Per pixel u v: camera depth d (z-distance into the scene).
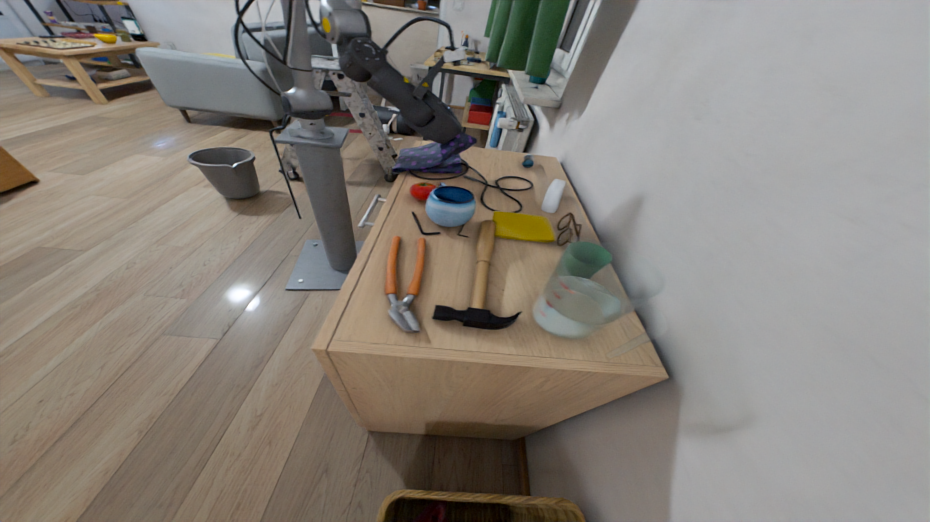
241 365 1.025
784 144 0.339
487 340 0.422
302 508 0.764
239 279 1.312
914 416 0.219
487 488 0.842
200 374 0.987
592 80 0.898
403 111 0.658
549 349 0.423
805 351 0.288
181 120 2.574
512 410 0.611
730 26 0.441
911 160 0.243
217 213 1.650
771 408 0.307
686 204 0.462
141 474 0.778
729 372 0.354
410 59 4.904
